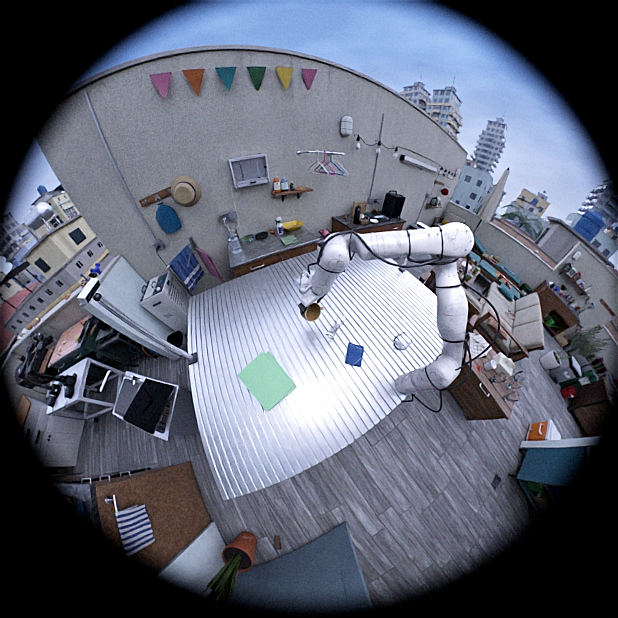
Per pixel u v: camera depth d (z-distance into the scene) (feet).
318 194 5.177
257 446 1.388
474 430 2.576
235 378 1.989
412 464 2.418
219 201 3.692
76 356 1.683
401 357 2.214
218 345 2.331
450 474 1.904
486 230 8.126
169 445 2.412
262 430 1.538
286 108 2.483
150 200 2.440
